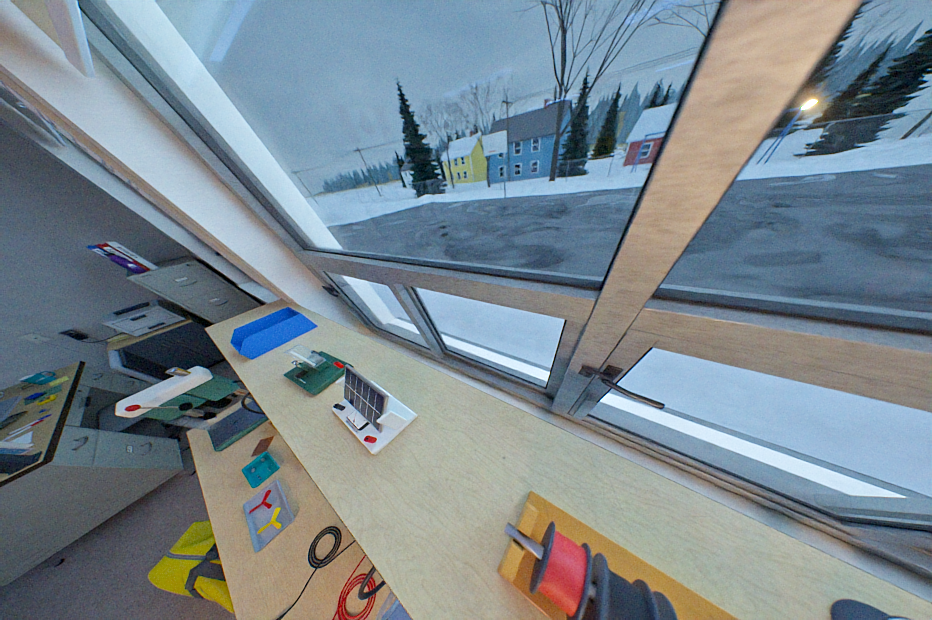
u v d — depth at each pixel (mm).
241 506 605
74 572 1129
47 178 1625
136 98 432
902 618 153
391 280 492
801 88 111
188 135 470
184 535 969
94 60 390
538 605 189
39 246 1698
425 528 248
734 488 426
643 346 271
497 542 231
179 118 454
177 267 1888
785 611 177
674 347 249
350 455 328
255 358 570
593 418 542
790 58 94
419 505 267
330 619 424
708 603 179
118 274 2011
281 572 487
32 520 1028
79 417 1302
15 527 999
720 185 132
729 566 199
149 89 418
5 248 1610
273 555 512
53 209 1684
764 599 183
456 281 361
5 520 972
